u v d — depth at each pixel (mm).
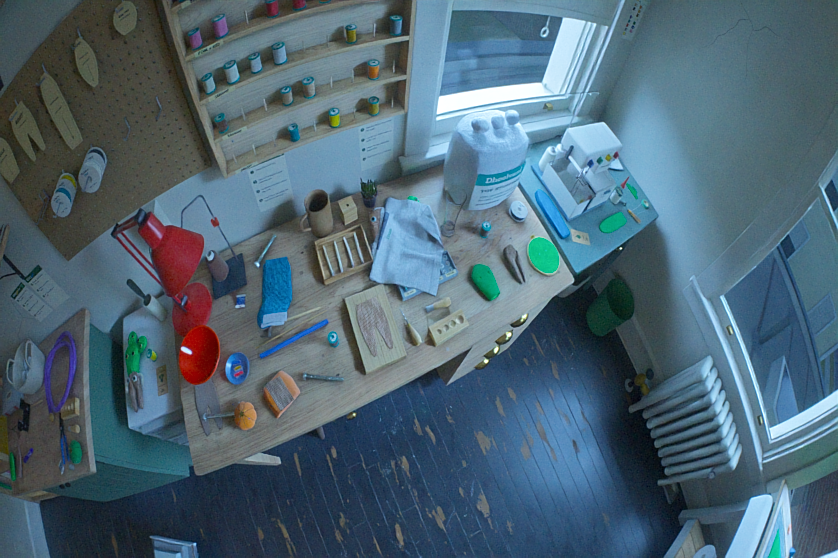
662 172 1240
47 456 441
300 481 1339
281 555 1165
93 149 436
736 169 814
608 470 1451
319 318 912
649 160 1297
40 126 280
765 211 699
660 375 1533
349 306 917
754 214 772
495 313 971
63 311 650
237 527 1184
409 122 996
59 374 581
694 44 795
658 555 1191
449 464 1446
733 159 815
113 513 998
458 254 1048
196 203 804
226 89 574
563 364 1710
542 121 1321
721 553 951
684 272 1256
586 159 990
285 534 1215
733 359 1007
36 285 493
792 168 507
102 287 741
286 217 1067
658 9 886
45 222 421
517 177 1046
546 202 1173
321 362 859
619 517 1328
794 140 458
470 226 1101
